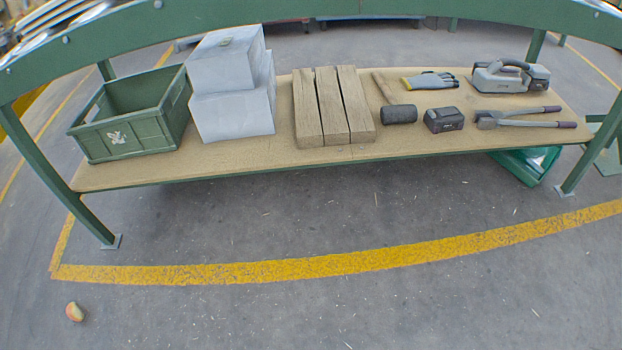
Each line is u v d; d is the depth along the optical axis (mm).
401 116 847
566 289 793
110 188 775
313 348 733
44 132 1493
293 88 952
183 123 879
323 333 763
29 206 1032
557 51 2204
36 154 556
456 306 801
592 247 888
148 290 821
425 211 1036
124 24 386
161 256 910
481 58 1902
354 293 843
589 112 1517
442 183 1122
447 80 1037
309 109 868
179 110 849
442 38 2118
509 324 744
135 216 1020
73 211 737
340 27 2232
